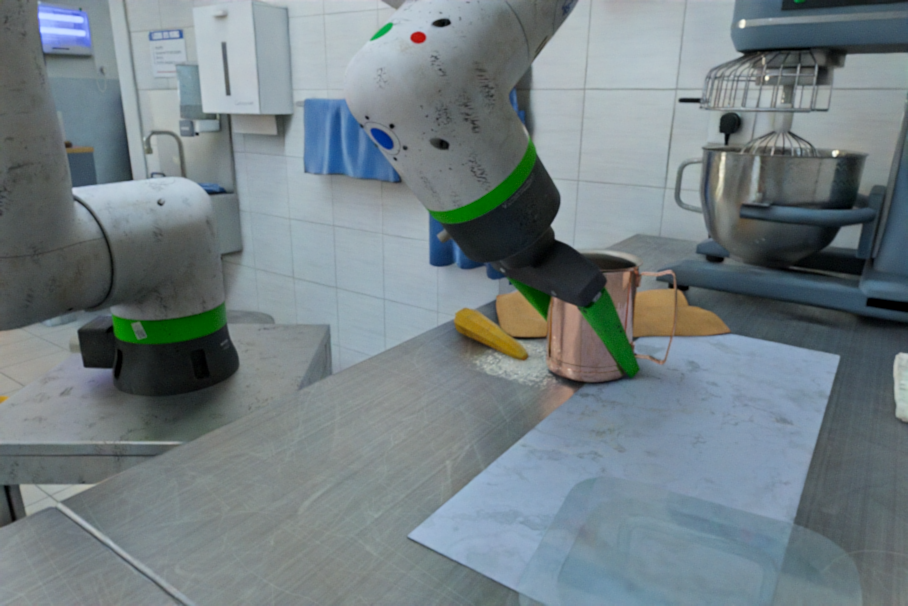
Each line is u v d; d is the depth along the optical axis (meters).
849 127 1.129
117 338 0.777
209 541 0.402
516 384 0.632
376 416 0.564
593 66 1.365
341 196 1.893
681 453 0.508
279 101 1.867
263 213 2.121
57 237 0.604
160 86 2.279
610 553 0.394
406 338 1.882
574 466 0.488
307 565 0.382
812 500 0.452
